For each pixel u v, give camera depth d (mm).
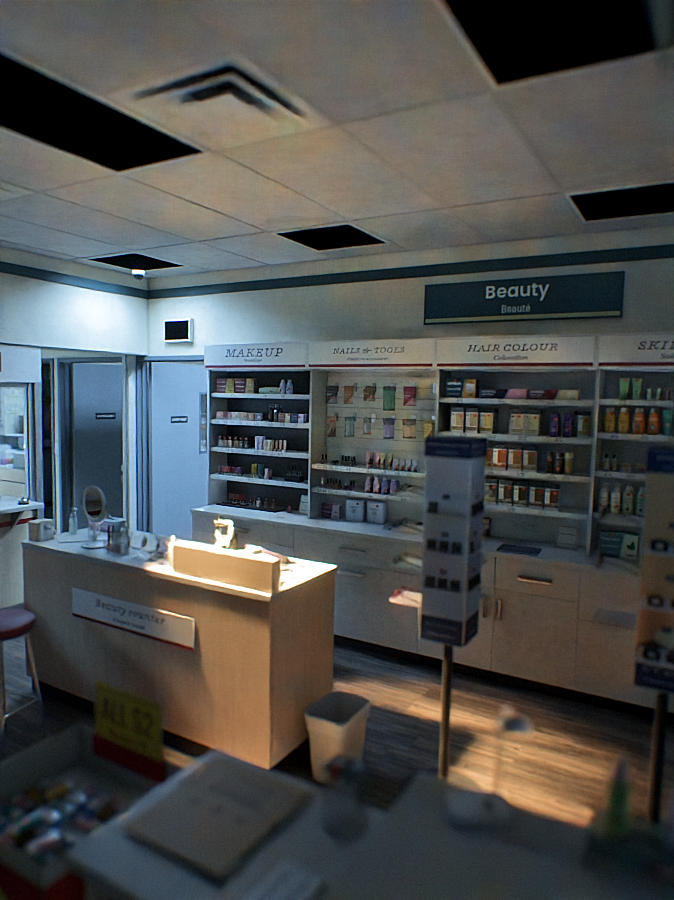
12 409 9615
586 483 4042
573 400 3843
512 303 4191
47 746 2045
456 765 3133
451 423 4468
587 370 3774
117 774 2071
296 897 1305
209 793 1642
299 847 1470
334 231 4058
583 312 3974
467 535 2628
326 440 4967
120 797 1981
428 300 4482
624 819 1223
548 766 3136
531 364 3892
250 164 2910
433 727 3494
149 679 3255
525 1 1655
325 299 4935
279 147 2701
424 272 4502
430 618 2734
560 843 1297
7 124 2493
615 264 3891
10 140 2667
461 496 2628
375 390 4723
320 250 4597
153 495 6200
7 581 4977
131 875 1370
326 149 2713
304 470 5112
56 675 3643
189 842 1458
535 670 3860
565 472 3918
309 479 4808
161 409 6227
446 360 4163
